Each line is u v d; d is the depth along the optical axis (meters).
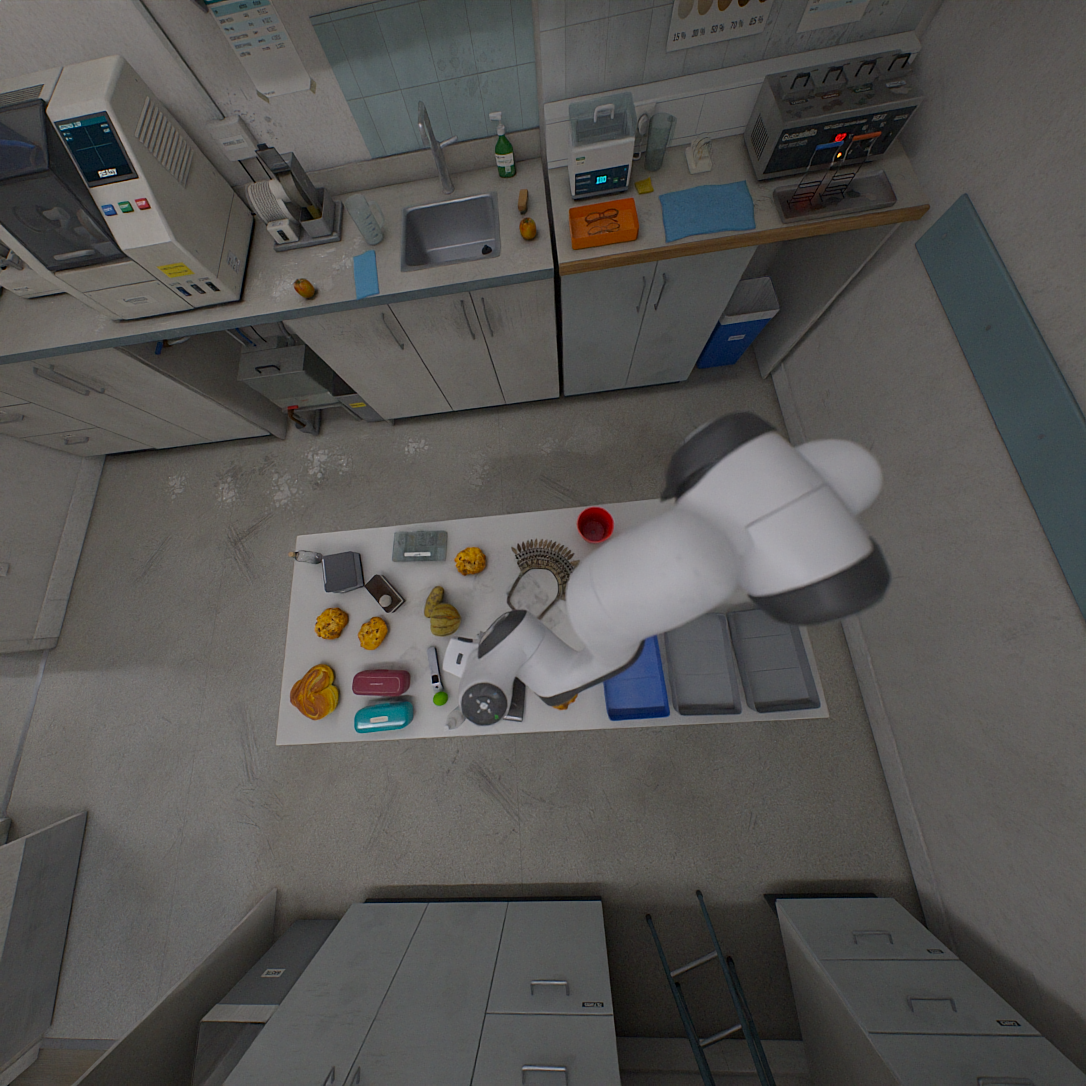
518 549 0.936
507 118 1.187
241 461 2.184
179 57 1.001
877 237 1.220
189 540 2.085
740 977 1.357
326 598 0.962
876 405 1.353
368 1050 0.958
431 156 1.263
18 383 1.516
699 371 2.007
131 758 1.806
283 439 2.186
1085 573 0.840
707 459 0.266
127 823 1.731
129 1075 1.052
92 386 1.570
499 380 1.758
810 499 0.237
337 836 1.621
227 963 1.355
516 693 0.841
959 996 0.971
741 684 0.807
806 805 1.467
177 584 2.022
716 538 0.239
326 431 2.173
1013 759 1.027
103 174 0.972
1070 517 0.856
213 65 1.029
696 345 1.621
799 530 0.236
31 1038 1.496
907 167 1.110
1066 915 0.943
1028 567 0.953
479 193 1.276
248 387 1.957
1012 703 1.017
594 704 0.828
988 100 0.944
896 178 1.104
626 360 1.686
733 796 1.501
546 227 1.206
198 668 1.887
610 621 0.287
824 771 1.489
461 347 1.516
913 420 1.220
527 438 2.017
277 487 2.111
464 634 0.899
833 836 1.432
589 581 0.300
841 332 1.481
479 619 0.905
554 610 0.891
